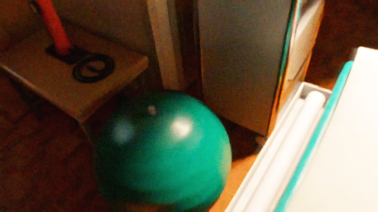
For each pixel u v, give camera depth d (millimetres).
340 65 1775
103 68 1230
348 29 2034
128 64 1253
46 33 1500
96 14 1357
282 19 915
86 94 1140
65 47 1308
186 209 899
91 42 1400
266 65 1073
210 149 919
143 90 1428
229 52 1137
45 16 1185
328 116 736
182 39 1503
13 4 1436
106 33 1413
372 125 565
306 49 1278
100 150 950
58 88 1181
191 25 1525
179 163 860
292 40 939
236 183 1290
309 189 515
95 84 1178
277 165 752
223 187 995
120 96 1755
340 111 635
